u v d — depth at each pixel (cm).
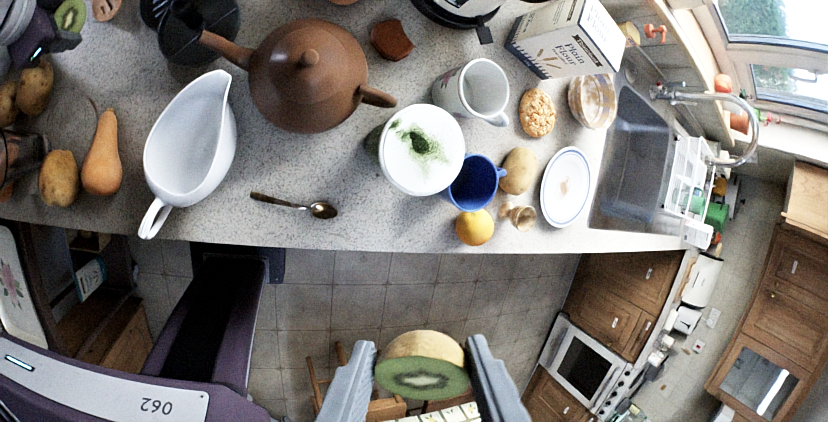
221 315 62.4
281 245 39.3
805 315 53.5
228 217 35.2
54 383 8.5
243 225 36.3
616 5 44.5
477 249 53.1
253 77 25.0
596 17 29.0
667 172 81.2
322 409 10.4
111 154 22.7
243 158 34.0
